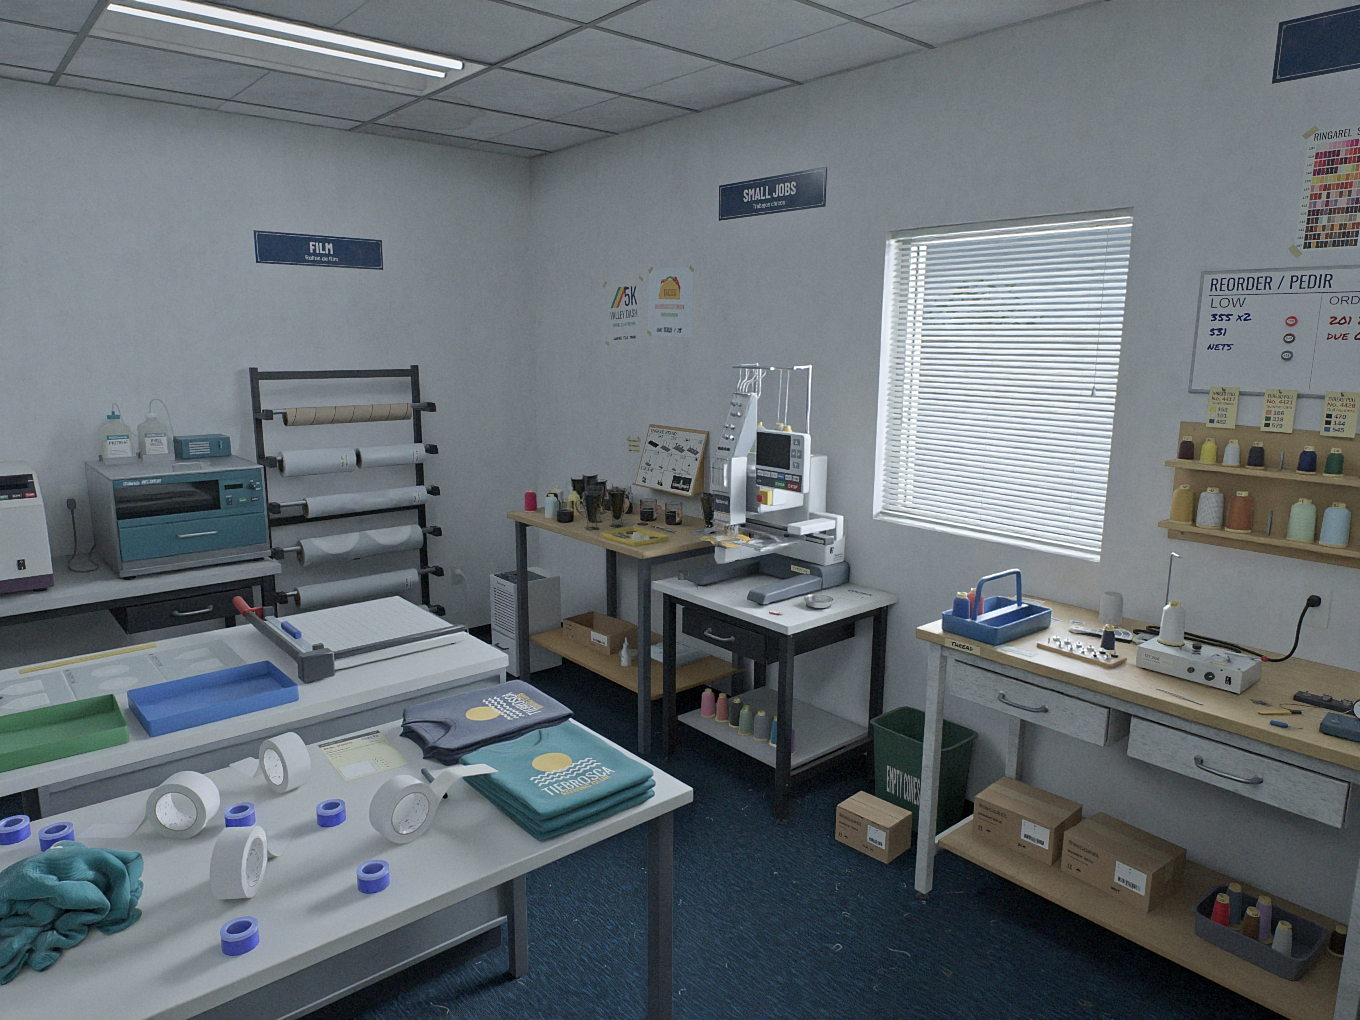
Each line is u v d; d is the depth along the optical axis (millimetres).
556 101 3873
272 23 3056
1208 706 2150
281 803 1831
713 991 2462
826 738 3564
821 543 3369
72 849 1447
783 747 3234
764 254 3827
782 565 3655
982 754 3299
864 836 3118
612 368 4743
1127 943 2671
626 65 3350
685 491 4248
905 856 3111
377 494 4533
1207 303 2551
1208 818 2722
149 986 1316
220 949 1396
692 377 4270
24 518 3289
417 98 3833
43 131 3676
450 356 4971
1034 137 2882
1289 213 2385
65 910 1425
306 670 2227
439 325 4903
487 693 2303
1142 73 2618
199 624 4337
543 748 1950
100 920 1435
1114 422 2796
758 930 2717
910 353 3486
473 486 5181
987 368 3159
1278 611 2514
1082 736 2394
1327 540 2337
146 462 3856
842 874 3004
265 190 4244
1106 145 2717
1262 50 2388
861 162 3397
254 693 2178
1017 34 2885
